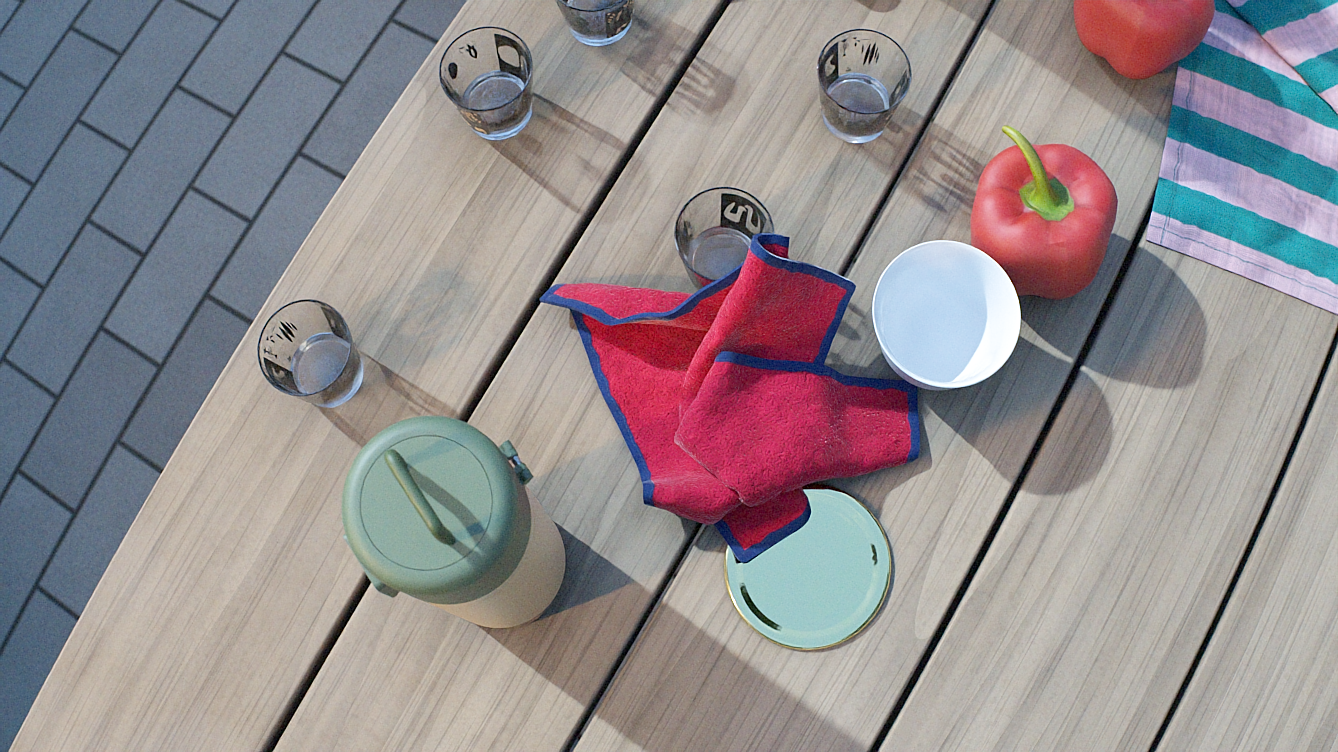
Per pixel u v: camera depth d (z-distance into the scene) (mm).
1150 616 735
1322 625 729
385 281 794
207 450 775
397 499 540
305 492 768
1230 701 722
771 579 747
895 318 766
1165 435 758
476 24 829
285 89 1656
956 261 738
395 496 540
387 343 786
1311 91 801
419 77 822
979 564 755
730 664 739
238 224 1618
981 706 729
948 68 812
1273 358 765
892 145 802
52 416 1574
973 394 767
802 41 819
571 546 757
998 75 810
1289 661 725
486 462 542
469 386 778
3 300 1610
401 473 516
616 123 810
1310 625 729
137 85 1668
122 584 760
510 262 794
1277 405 759
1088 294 778
